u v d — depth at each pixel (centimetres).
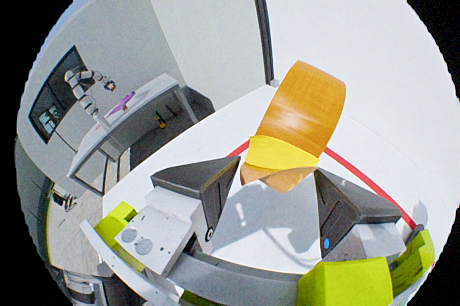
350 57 23.1
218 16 55.2
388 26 8.6
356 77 25.2
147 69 160.0
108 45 97.2
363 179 22.7
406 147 20.1
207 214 5.0
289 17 27.7
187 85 218.1
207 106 196.3
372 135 28.4
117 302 7.9
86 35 59.8
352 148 27.9
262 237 21.6
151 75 169.8
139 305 10.7
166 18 100.3
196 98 222.6
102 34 79.4
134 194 33.3
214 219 5.9
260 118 41.5
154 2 88.2
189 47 111.1
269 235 21.6
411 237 9.2
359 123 32.0
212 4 49.8
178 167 6.1
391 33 9.3
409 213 13.5
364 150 26.6
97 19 56.1
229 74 91.5
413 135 16.8
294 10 24.6
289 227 21.7
